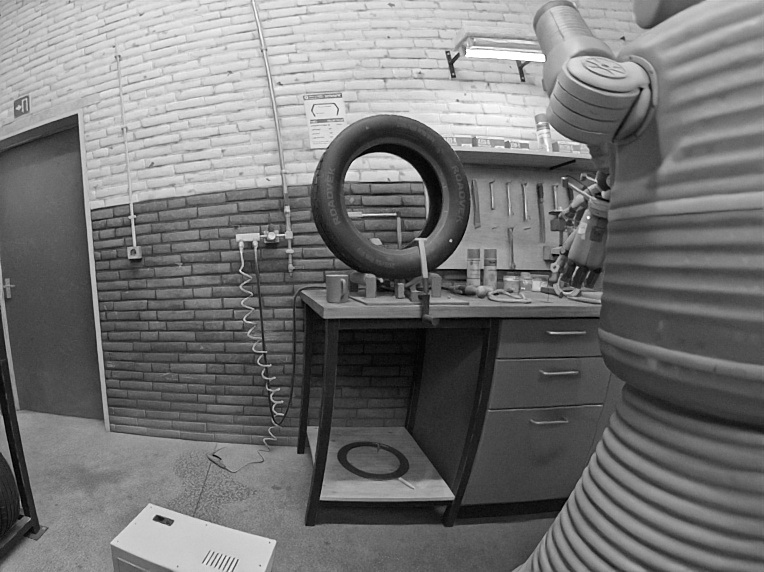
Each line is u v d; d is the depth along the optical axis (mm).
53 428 2377
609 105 184
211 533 827
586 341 599
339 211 1068
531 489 735
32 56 1971
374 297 1041
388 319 941
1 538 1154
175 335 1958
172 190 1805
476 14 889
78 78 1881
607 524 242
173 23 1581
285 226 1606
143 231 1918
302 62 1376
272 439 1706
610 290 276
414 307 870
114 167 1910
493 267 1057
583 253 457
